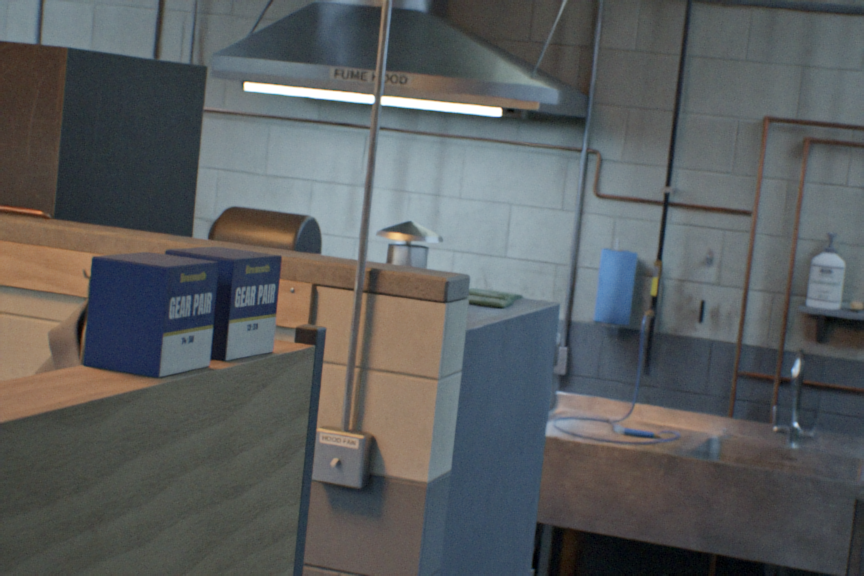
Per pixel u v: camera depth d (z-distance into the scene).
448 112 6.556
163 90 4.142
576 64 6.390
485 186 6.528
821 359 6.176
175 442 1.704
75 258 3.511
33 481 1.453
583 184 6.409
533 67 6.338
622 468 5.750
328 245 6.743
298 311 3.365
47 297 3.558
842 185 6.116
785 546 5.597
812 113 6.133
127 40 6.961
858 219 6.106
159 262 1.705
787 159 6.171
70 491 1.516
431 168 6.591
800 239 6.173
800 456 6.053
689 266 6.304
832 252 6.051
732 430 6.209
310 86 5.952
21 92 3.743
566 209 6.435
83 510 1.543
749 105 6.201
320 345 2.042
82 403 1.516
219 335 1.834
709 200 6.267
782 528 5.596
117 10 6.967
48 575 1.498
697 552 6.360
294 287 3.364
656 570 6.412
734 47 6.205
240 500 1.877
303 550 2.076
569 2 6.384
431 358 3.304
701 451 5.983
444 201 6.583
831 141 6.071
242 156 6.834
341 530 3.384
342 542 3.385
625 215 6.367
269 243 3.816
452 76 5.799
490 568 3.943
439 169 6.581
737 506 5.638
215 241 3.569
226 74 6.048
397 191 6.640
